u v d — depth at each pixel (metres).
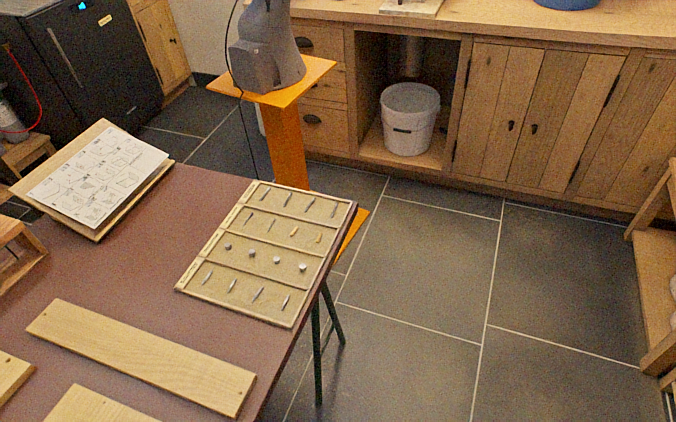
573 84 1.563
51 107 2.309
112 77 2.377
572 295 1.697
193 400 0.739
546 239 1.906
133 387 0.779
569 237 1.905
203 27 2.733
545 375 1.482
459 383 1.483
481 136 1.859
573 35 1.434
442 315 1.675
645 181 1.727
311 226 1.028
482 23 1.514
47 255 1.023
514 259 1.841
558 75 1.561
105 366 0.811
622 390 1.431
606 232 1.911
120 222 1.087
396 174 2.268
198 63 2.963
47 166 1.070
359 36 1.859
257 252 0.982
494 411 1.410
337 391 1.493
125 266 0.983
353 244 1.962
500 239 1.924
